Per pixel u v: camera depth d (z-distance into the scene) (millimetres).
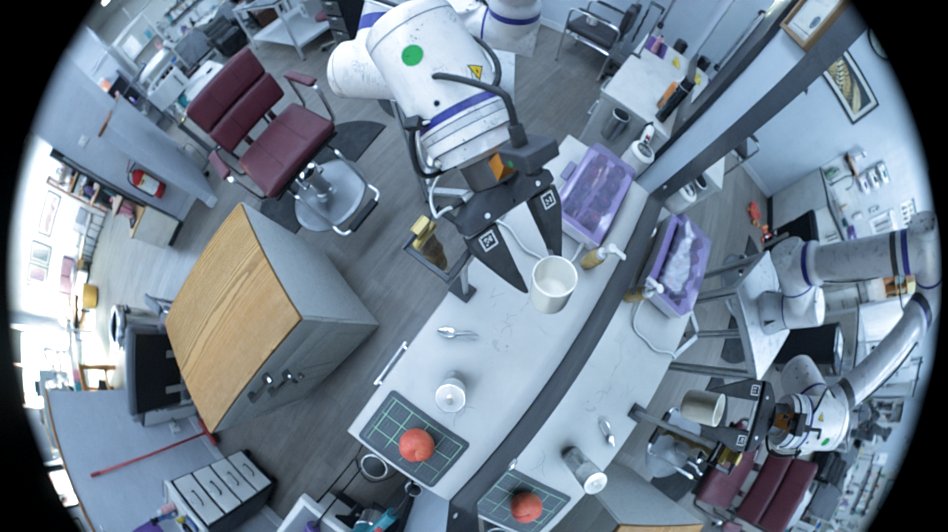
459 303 637
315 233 1563
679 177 533
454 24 165
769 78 216
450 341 620
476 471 556
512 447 506
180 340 651
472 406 590
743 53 301
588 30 1505
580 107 1814
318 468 1262
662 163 809
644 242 566
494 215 268
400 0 224
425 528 550
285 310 696
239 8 1241
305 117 1020
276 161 965
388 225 1578
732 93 392
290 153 975
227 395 627
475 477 536
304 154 1005
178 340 650
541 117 1772
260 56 2087
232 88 707
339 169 1623
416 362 608
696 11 928
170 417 942
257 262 724
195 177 1427
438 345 617
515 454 469
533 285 309
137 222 1012
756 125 241
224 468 893
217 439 1181
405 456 494
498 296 642
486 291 644
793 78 121
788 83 138
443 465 555
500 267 302
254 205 1605
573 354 578
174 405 674
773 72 197
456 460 558
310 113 1029
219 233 744
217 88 636
